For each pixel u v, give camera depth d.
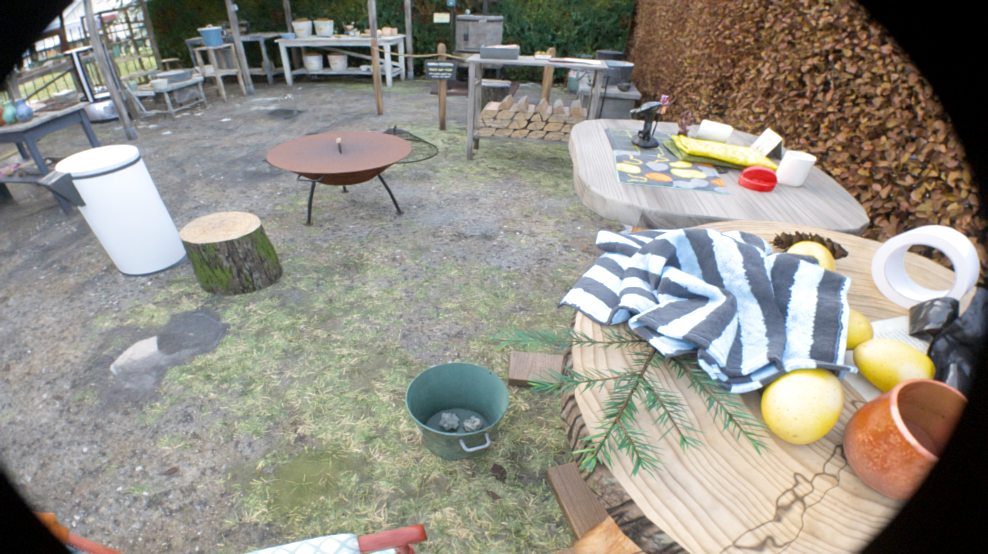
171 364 1.574
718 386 0.341
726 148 0.893
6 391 1.399
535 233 2.460
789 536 0.234
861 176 1.134
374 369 1.586
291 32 6.041
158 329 1.734
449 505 1.164
